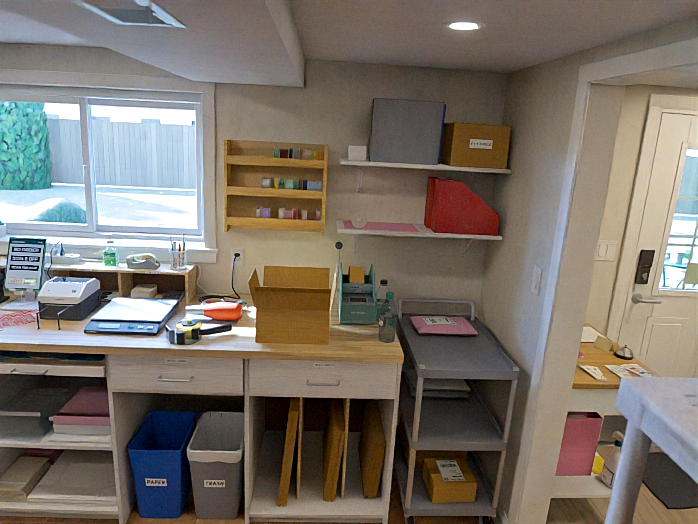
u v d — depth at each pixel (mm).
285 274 2300
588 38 1564
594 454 2396
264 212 2531
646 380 778
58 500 2204
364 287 2444
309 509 2290
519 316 2242
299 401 2257
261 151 2522
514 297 2308
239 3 838
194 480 2239
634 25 1355
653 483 2712
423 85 2491
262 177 2517
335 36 1803
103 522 2249
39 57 2361
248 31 1083
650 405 712
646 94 2560
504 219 2474
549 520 2422
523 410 2153
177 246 2630
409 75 2475
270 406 2844
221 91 2446
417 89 2494
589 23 1371
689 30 1238
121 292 2471
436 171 2602
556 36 1568
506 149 2359
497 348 2335
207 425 2506
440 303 2786
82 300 2197
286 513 2258
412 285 2750
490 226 2436
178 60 1649
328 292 2010
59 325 2094
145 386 2040
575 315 1920
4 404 2291
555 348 1951
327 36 1812
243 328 2231
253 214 2599
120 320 2136
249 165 2536
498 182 2578
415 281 2746
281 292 2003
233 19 967
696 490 2670
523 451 2097
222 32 1110
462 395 2525
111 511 2202
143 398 2447
